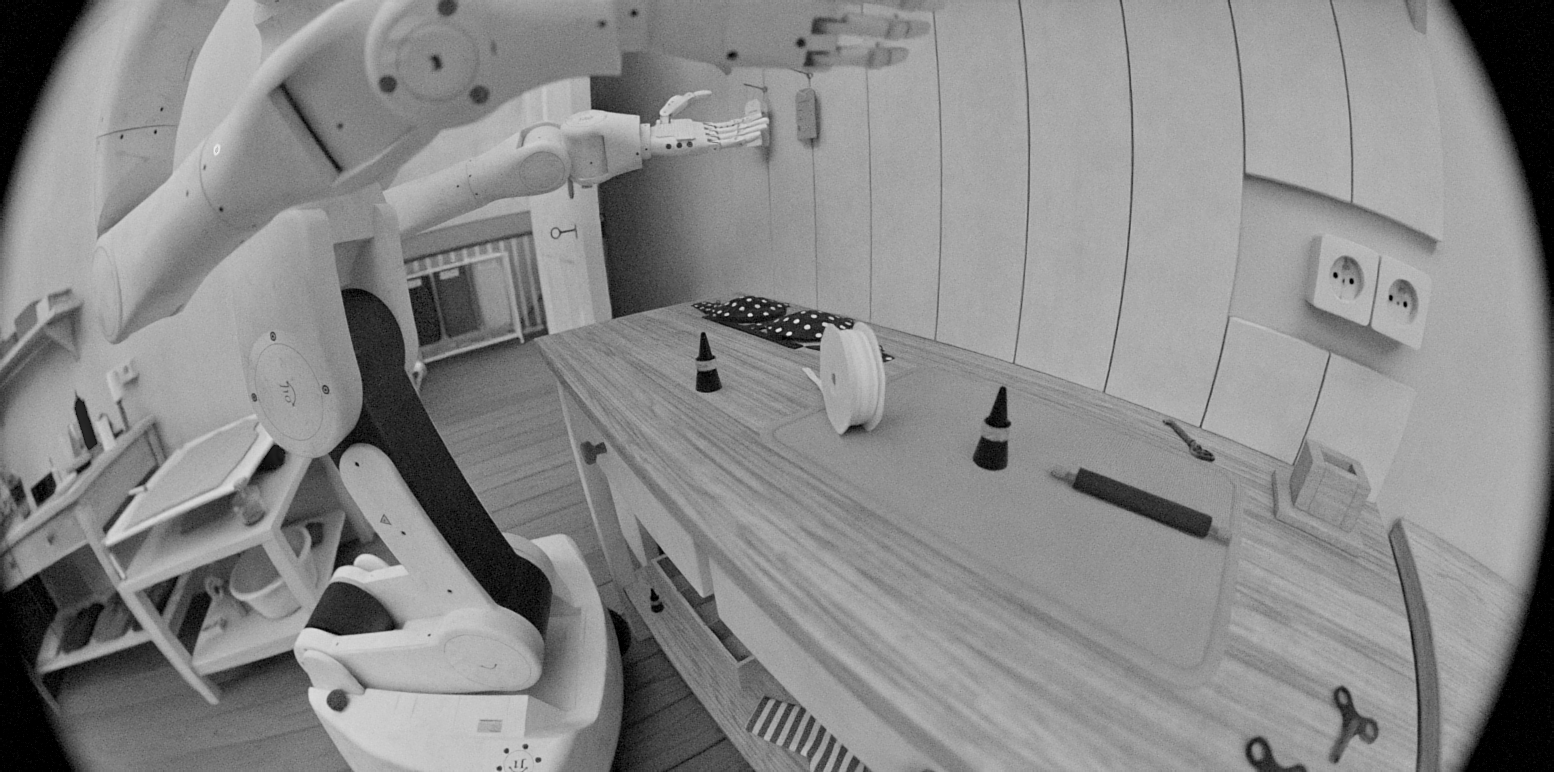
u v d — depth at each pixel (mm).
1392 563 103
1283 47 137
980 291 526
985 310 528
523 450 1912
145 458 524
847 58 209
